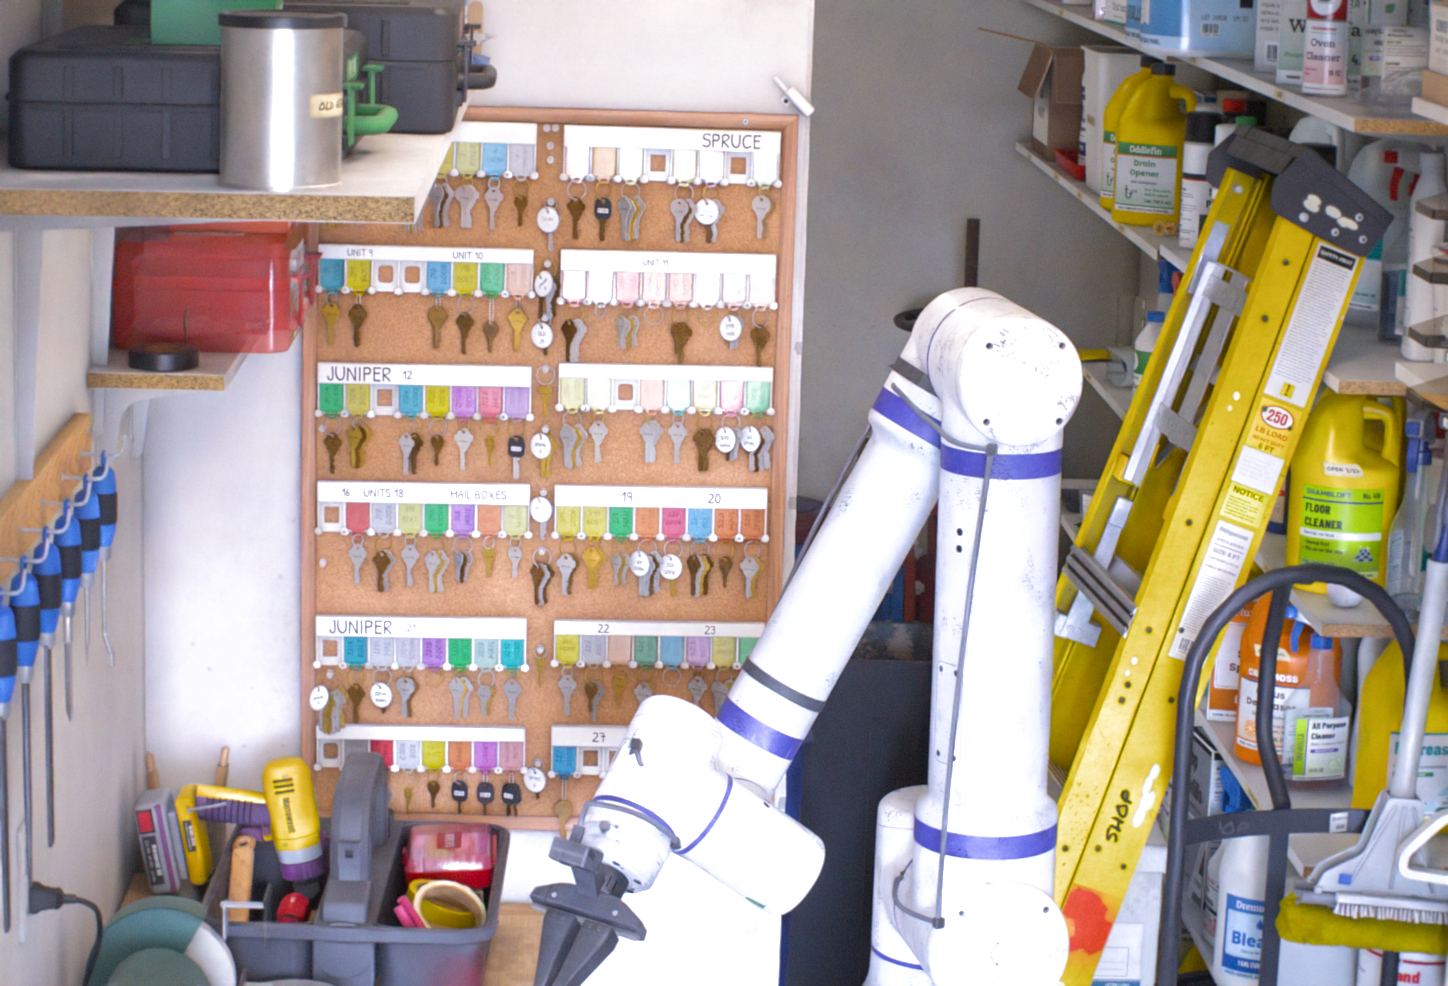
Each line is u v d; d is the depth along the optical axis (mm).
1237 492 4369
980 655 3428
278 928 3650
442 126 3079
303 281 3765
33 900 3188
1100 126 6442
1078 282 7634
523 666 4104
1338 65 4547
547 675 4118
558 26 3965
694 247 4018
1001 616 3417
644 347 4040
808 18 3976
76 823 3542
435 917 3789
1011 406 3357
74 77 2677
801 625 3554
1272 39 4971
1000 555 3404
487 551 4077
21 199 2569
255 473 4059
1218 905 4926
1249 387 4350
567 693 4117
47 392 3293
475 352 4032
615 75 3980
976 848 3455
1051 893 3515
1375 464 4480
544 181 3993
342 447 4048
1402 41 4412
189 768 4132
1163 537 4372
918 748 5770
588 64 3976
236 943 3665
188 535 4071
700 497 4069
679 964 4213
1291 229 4327
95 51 2681
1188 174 5551
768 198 4004
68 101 2681
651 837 3376
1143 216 5991
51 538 3340
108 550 3429
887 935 3686
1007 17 7502
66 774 3467
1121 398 6107
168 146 2689
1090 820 4408
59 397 3371
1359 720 4635
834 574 3546
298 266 3806
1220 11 5263
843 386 7659
